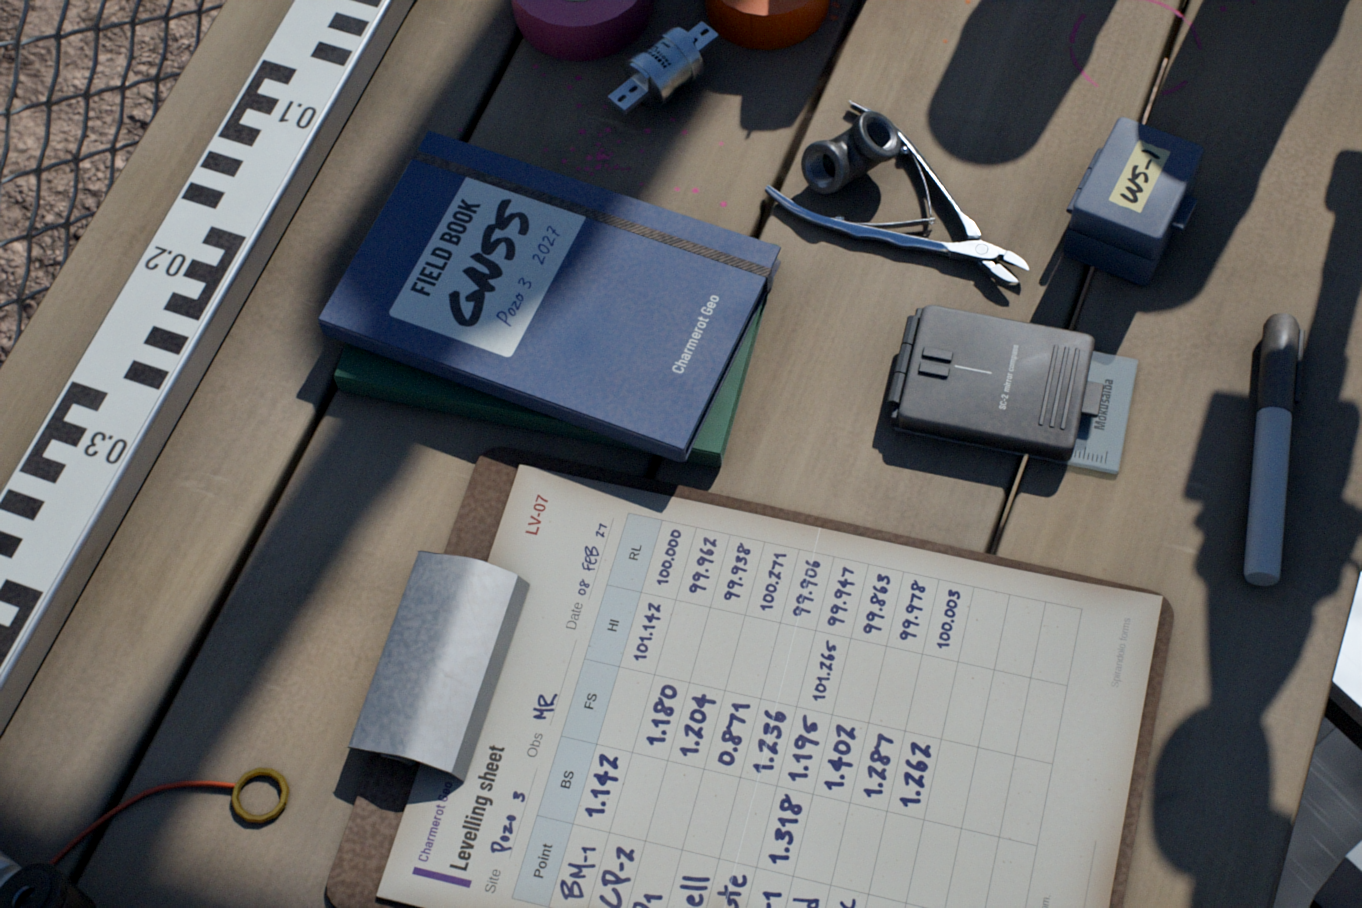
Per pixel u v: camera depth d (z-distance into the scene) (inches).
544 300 39.15
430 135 41.02
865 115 40.57
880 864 34.77
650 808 35.37
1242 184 41.06
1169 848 34.95
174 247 40.11
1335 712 44.07
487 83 42.97
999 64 42.63
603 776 35.67
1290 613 36.82
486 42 43.40
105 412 38.47
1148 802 35.33
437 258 39.68
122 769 36.34
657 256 39.51
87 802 36.03
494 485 38.45
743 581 37.25
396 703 35.88
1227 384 39.00
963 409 38.22
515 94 42.75
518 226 39.95
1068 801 35.13
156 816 35.88
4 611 36.68
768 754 35.74
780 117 42.23
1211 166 41.29
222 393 39.72
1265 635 36.65
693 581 37.29
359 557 38.02
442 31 43.58
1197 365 39.21
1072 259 40.39
